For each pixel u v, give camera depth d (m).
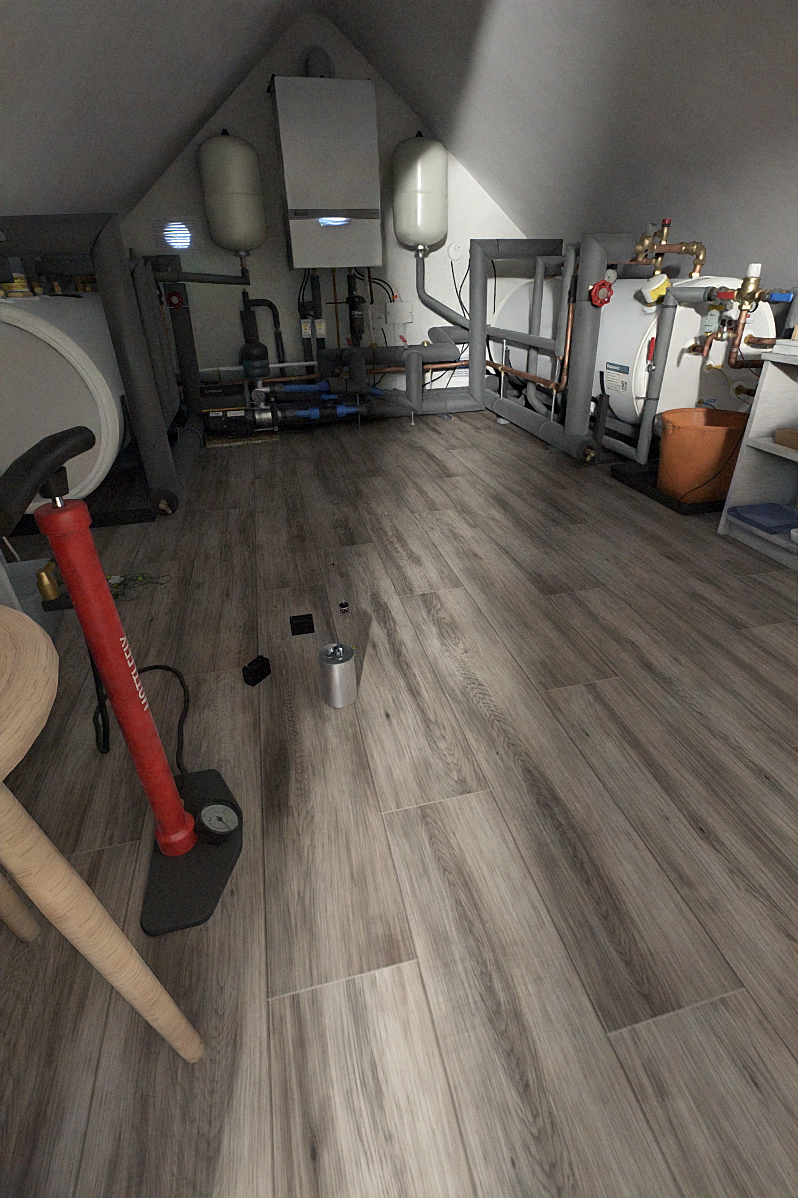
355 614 1.284
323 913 0.678
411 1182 0.470
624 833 0.765
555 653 1.134
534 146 2.306
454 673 1.085
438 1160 0.482
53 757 0.913
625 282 2.197
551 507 1.844
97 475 1.580
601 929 0.653
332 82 2.353
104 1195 0.465
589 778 0.851
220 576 1.466
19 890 0.710
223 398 2.514
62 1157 0.486
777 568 1.434
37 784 0.864
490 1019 0.576
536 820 0.788
